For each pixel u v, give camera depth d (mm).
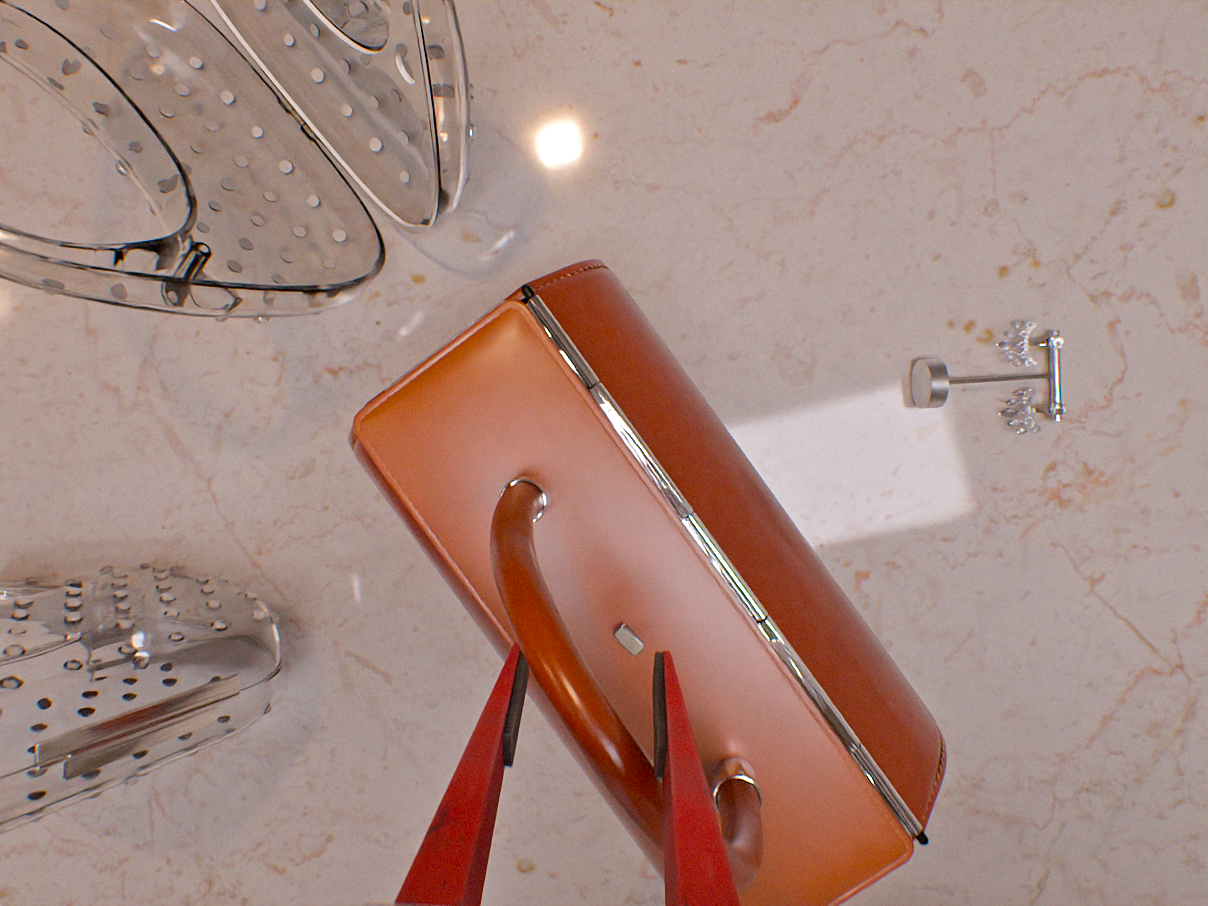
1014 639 435
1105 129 415
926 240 424
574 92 431
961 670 438
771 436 436
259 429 455
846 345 430
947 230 423
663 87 428
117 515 463
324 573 458
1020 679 436
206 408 456
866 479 434
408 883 139
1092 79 414
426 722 459
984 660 437
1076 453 426
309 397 452
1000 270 423
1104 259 419
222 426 456
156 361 456
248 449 456
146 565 453
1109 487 426
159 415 458
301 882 471
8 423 464
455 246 441
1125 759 435
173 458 459
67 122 450
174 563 463
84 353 458
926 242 424
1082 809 438
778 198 428
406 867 466
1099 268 420
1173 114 412
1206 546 425
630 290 436
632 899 458
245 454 456
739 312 433
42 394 462
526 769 457
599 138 432
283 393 452
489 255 440
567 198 435
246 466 456
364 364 448
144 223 451
